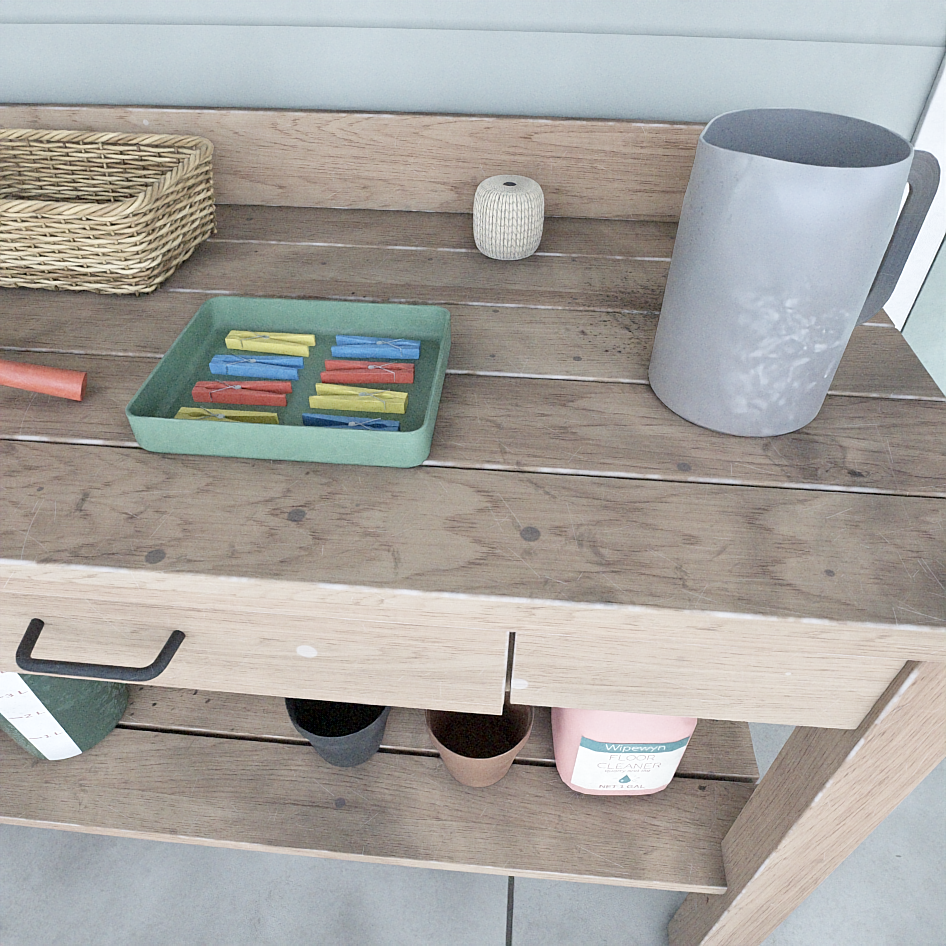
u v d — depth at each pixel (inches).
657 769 32.06
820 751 23.26
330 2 29.43
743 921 31.80
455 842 32.67
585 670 20.05
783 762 26.19
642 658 19.44
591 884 42.87
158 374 21.52
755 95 30.39
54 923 40.94
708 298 19.24
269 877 43.01
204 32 30.56
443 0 29.05
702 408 21.14
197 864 43.50
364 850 32.37
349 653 20.29
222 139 32.42
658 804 34.02
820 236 17.03
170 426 19.69
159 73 31.82
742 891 29.47
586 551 17.88
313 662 20.77
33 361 24.15
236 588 17.35
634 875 31.65
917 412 22.35
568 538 18.20
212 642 20.53
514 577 17.23
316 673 21.16
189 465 20.20
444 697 21.45
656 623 16.86
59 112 32.18
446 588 16.97
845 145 19.72
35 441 21.16
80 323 26.05
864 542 18.16
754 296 18.37
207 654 20.99
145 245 26.08
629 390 23.10
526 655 19.80
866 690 19.58
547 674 20.35
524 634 19.15
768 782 27.49
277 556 17.67
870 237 17.32
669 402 22.06
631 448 20.90
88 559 17.54
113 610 19.89
